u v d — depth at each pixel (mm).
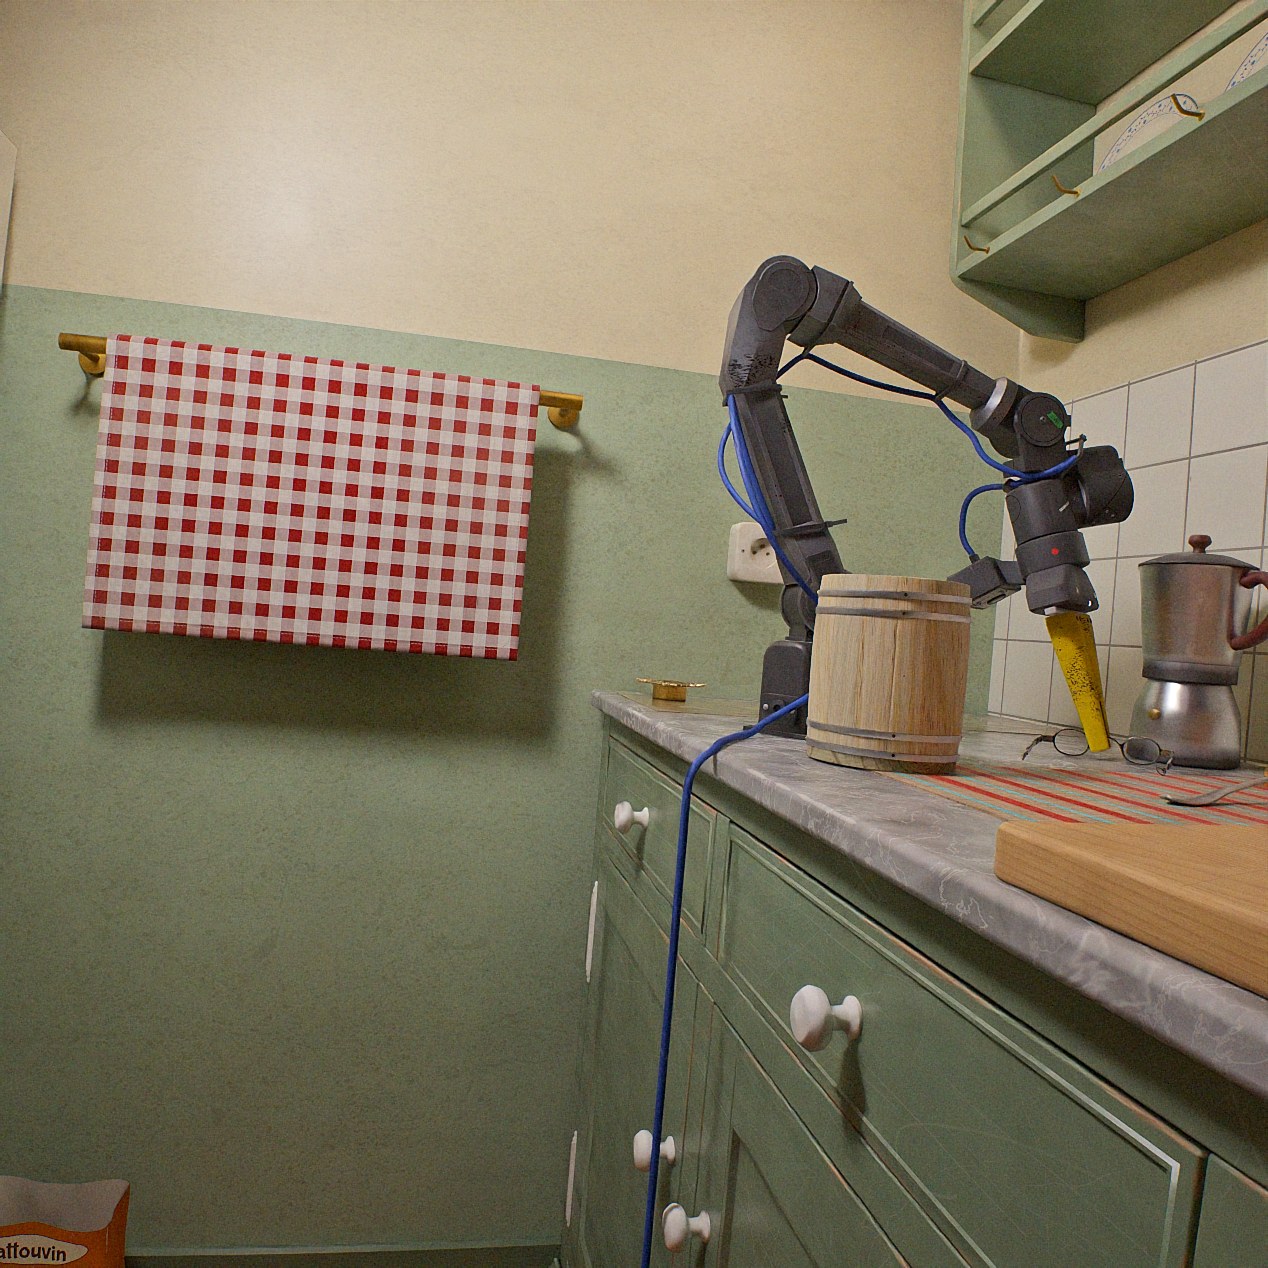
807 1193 522
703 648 1299
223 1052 1180
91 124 1124
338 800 1204
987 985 378
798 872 577
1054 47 1129
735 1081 650
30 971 1131
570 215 1249
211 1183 1180
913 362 869
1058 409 870
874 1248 444
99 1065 1149
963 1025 392
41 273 1117
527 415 1156
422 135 1207
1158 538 1079
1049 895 334
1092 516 879
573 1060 1274
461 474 1141
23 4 1103
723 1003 689
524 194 1236
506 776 1248
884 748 650
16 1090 1129
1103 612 1163
